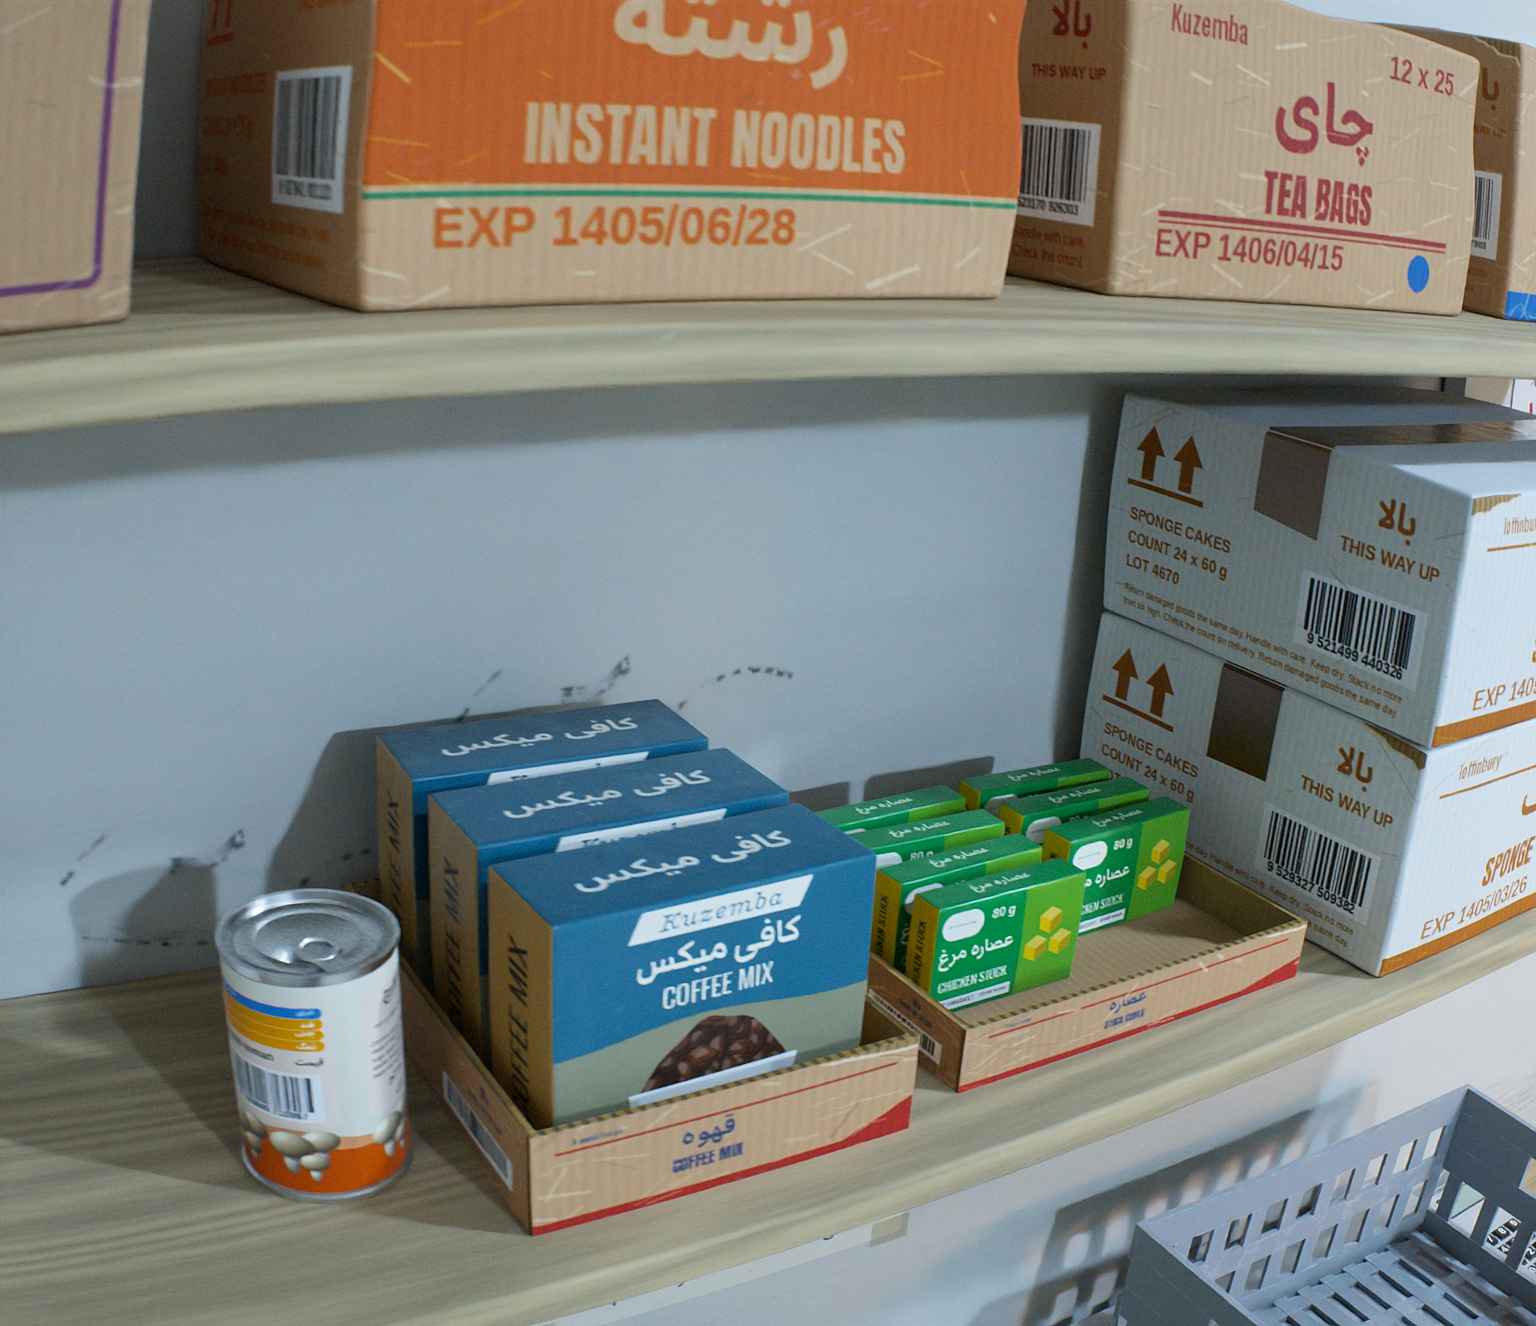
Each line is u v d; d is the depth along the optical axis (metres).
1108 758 1.033
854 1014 0.706
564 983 0.616
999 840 0.854
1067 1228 1.264
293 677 0.788
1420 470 0.810
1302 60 0.700
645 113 0.520
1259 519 0.895
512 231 0.510
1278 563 0.887
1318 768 0.885
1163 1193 1.321
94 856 0.759
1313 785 0.889
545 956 0.614
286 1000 0.601
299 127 0.515
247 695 0.778
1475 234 0.854
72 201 0.449
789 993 0.681
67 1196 0.609
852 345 0.538
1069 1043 0.781
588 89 0.506
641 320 0.504
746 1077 0.683
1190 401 0.949
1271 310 0.708
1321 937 0.897
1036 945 0.820
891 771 1.007
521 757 0.757
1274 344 0.641
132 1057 0.717
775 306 0.559
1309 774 0.891
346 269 0.496
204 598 0.751
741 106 0.538
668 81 0.520
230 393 0.436
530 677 0.858
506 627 0.842
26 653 0.711
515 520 0.825
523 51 0.490
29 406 0.406
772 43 0.536
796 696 0.952
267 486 0.751
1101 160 0.674
